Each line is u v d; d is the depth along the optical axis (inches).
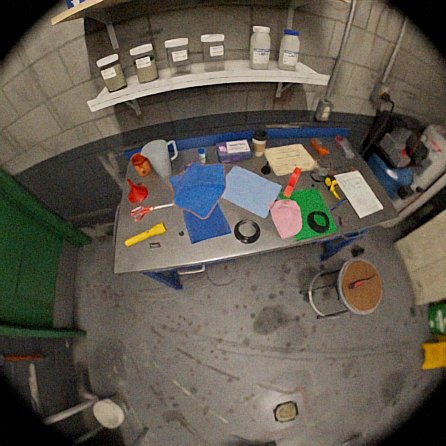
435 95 27.28
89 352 46.03
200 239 28.88
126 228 30.76
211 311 55.05
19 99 17.71
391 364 39.50
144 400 39.51
